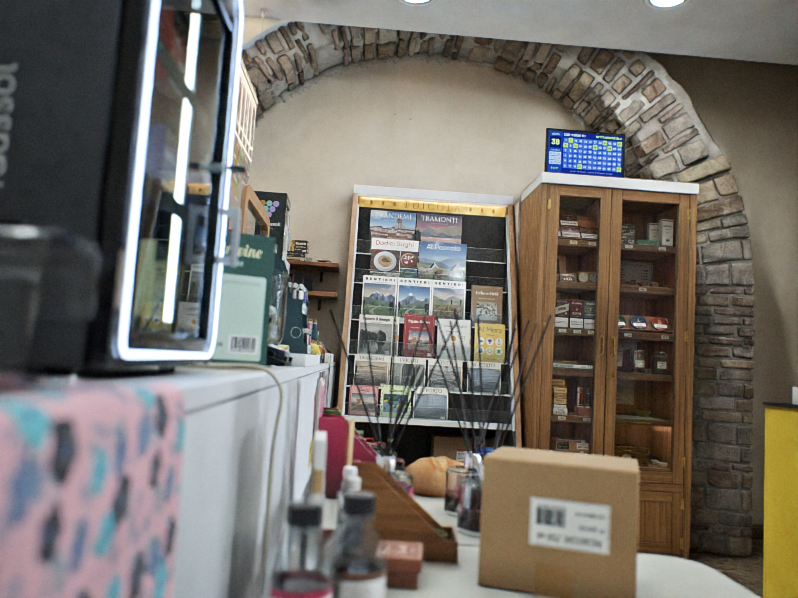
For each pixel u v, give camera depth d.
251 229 3.508
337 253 4.707
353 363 4.180
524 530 0.912
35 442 0.289
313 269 4.611
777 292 4.874
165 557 0.501
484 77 4.883
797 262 4.903
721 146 4.946
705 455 4.291
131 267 0.578
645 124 4.506
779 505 2.926
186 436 0.577
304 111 4.781
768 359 4.827
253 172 4.721
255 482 1.021
